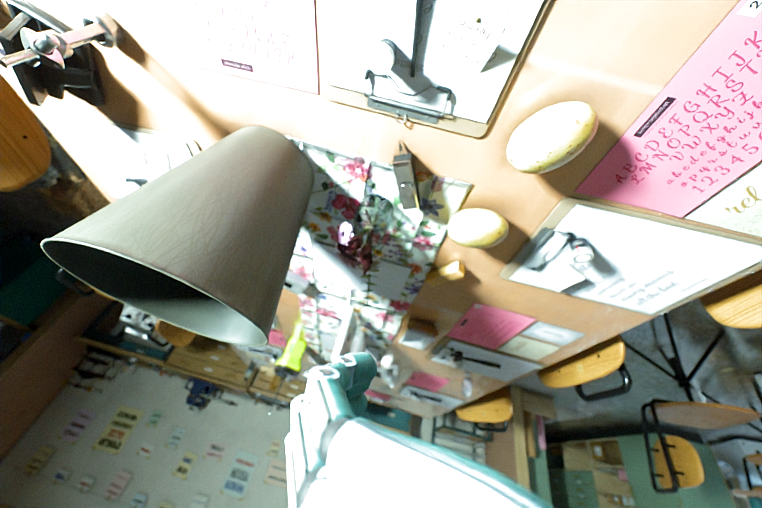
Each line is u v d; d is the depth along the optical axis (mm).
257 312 348
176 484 2962
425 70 356
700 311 1655
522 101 362
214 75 431
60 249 329
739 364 1959
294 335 1289
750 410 1386
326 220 626
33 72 434
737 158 354
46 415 3177
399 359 1210
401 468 75
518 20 300
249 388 3091
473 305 751
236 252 341
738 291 565
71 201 1489
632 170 395
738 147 345
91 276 373
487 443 3451
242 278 337
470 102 372
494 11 299
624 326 672
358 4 321
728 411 1426
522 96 358
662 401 1591
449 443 3477
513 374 1033
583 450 4352
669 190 404
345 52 361
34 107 570
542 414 3145
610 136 370
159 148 569
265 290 366
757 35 273
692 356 2015
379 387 1656
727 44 282
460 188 482
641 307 599
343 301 910
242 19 363
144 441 3139
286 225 424
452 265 632
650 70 311
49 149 885
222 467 3087
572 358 944
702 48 288
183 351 3213
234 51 396
